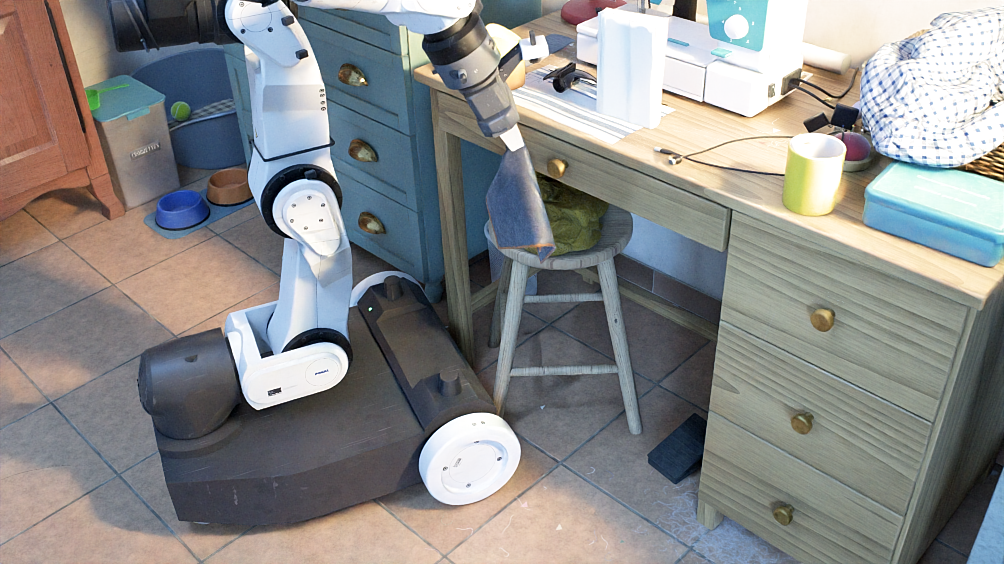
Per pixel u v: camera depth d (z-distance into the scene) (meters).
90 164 2.766
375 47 2.120
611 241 1.895
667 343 2.338
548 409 2.163
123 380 2.286
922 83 1.371
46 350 2.388
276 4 1.468
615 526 1.887
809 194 1.364
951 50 1.380
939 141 1.348
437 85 1.827
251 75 1.624
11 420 2.182
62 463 2.068
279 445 1.855
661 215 1.573
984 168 1.451
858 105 1.589
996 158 1.428
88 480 2.025
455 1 1.233
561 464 2.026
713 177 1.487
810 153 1.407
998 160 1.427
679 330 2.377
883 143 1.386
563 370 2.025
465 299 2.169
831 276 1.385
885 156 1.526
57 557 1.860
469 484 1.923
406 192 2.284
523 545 1.856
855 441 1.487
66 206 2.964
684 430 2.026
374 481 1.885
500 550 1.848
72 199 2.998
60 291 2.594
